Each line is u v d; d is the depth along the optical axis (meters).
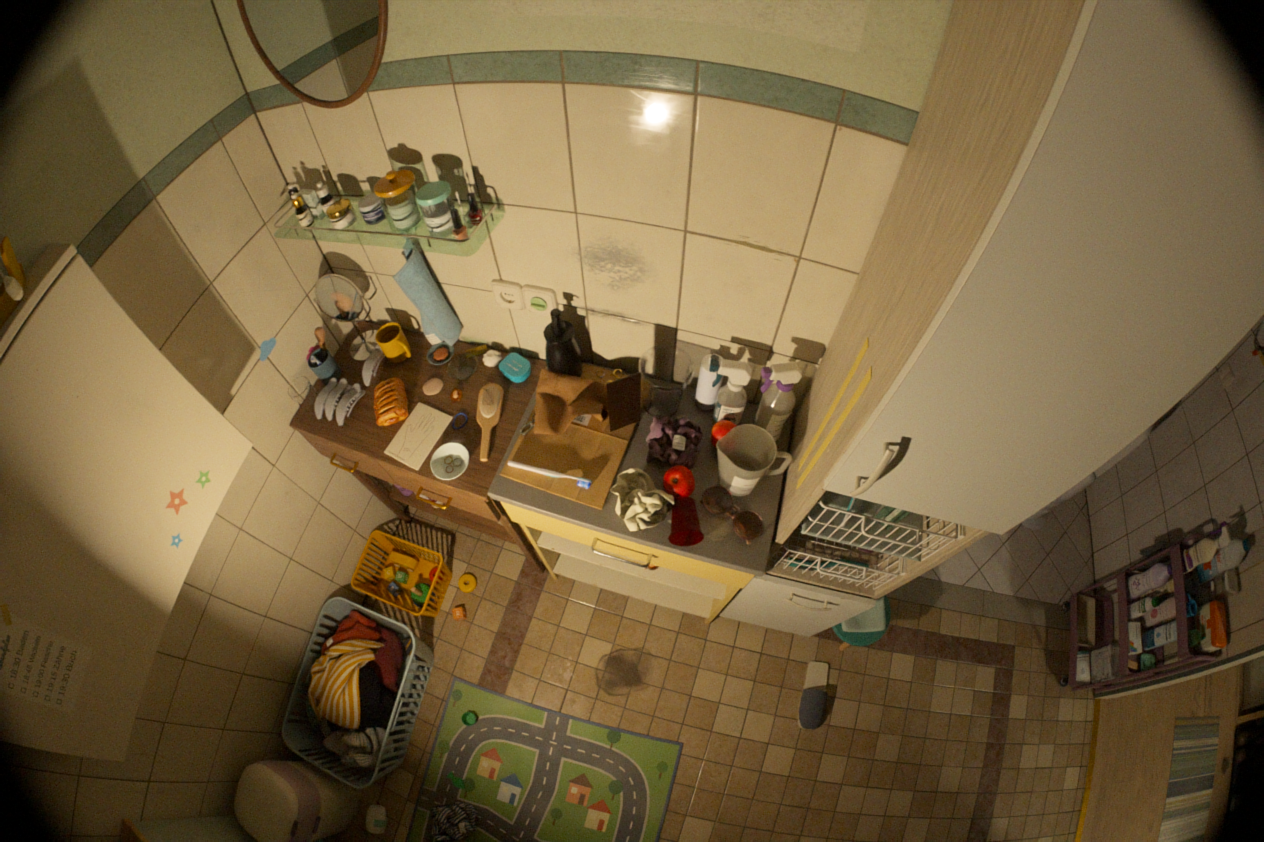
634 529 0.956
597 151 0.722
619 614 1.697
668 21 0.512
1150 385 0.327
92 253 0.496
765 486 1.034
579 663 1.606
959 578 1.709
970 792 1.256
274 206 0.921
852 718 1.467
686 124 0.641
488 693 1.537
